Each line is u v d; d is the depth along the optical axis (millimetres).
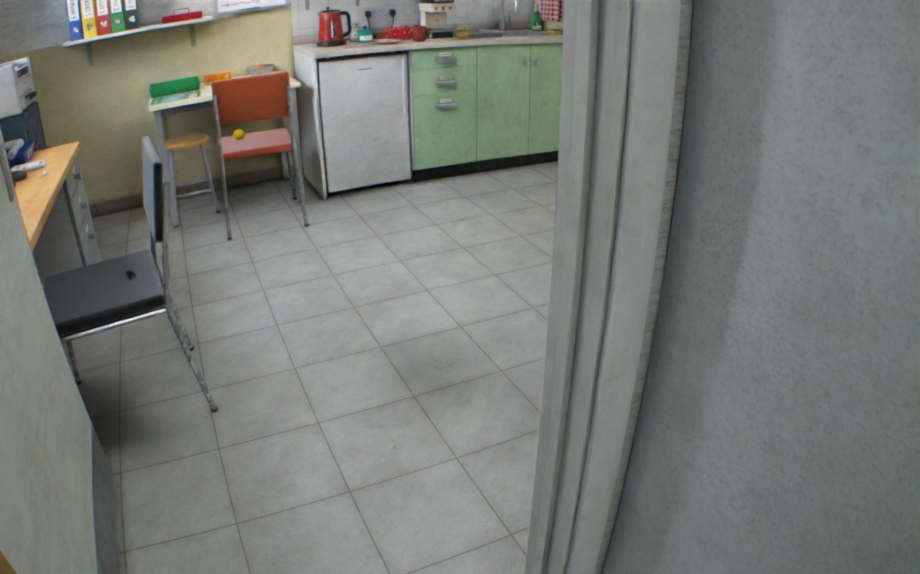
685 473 858
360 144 3673
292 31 3707
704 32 647
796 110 564
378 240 3194
